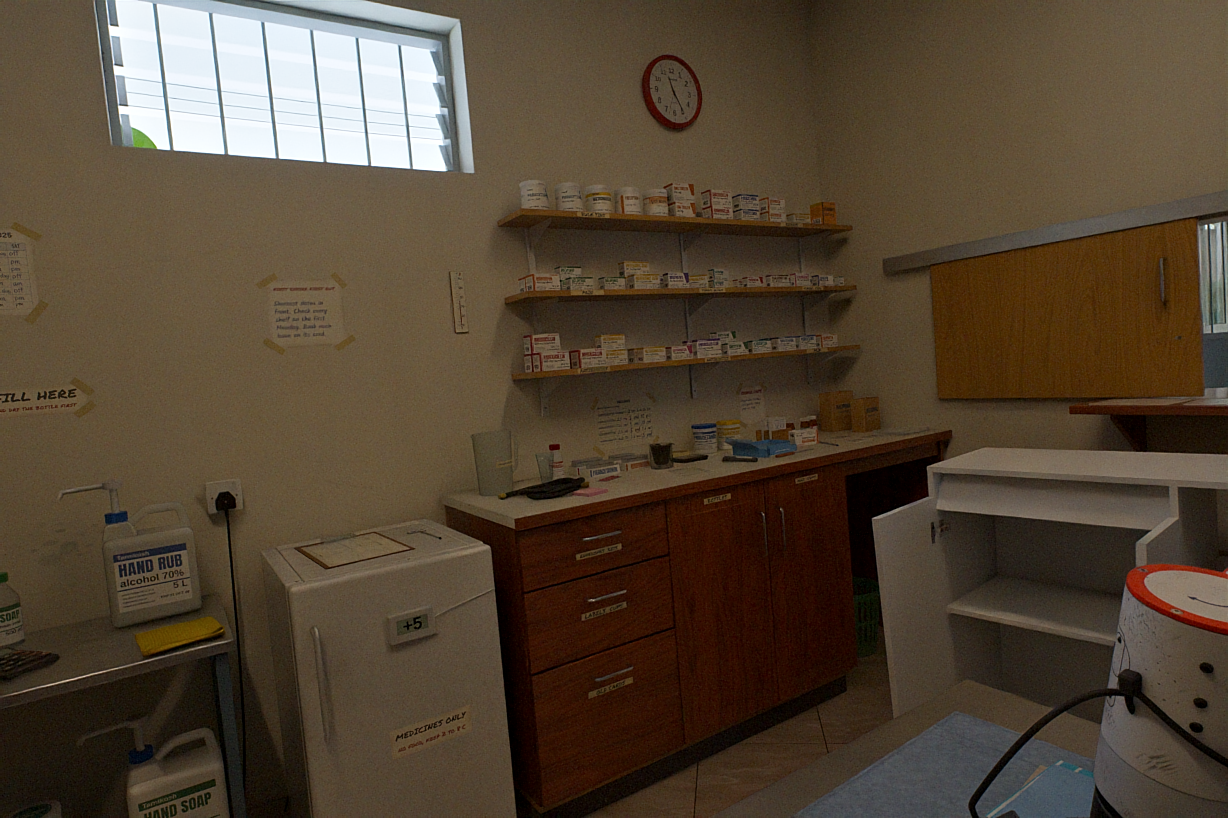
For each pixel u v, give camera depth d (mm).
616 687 2013
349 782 1629
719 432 2833
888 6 2908
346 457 2168
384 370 2228
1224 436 2132
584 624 1957
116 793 1860
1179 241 2148
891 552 1856
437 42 2451
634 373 2737
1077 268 2389
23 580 1758
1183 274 2148
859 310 3176
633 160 2732
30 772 1766
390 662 1678
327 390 2138
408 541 1941
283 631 1719
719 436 2835
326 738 1563
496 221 2429
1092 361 2380
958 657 2104
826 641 2477
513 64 2461
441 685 1745
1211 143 2088
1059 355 2464
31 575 1766
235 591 2007
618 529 1994
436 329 2317
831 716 2461
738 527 2256
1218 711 377
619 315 2699
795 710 2486
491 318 2420
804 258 3218
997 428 2707
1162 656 391
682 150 2859
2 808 1737
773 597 2344
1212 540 1812
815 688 2540
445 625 1750
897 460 2739
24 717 1759
